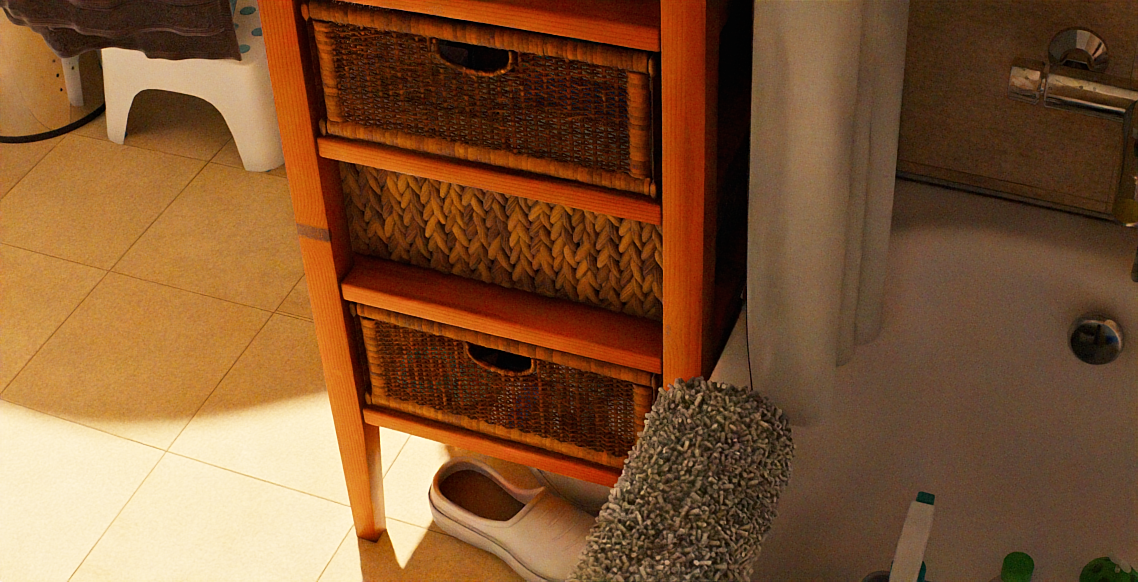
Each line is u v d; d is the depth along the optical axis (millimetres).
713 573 1311
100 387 2169
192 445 2075
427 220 1633
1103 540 1724
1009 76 1504
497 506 1923
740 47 1624
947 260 1666
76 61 2619
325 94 1512
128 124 2680
